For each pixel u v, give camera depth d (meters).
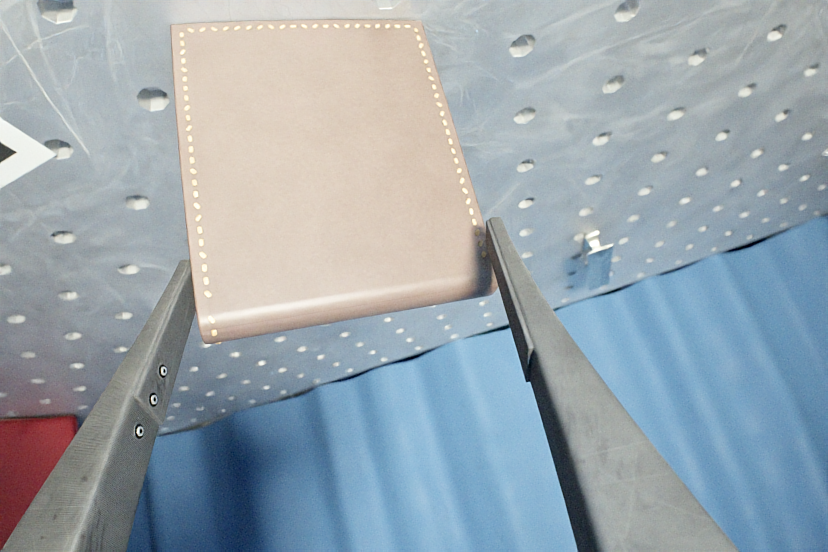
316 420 0.691
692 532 0.074
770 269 0.618
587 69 0.235
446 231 0.158
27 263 0.254
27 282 0.270
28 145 0.183
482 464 0.610
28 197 0.209
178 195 0.241
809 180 0.458
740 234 0.564
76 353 0.378
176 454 0.726
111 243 0.261
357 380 0.707
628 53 0.230
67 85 0.165
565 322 0.646
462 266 0.155
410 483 0.630
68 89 0.167
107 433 0.103
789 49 0.253
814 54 0.261
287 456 0.686
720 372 0.586
